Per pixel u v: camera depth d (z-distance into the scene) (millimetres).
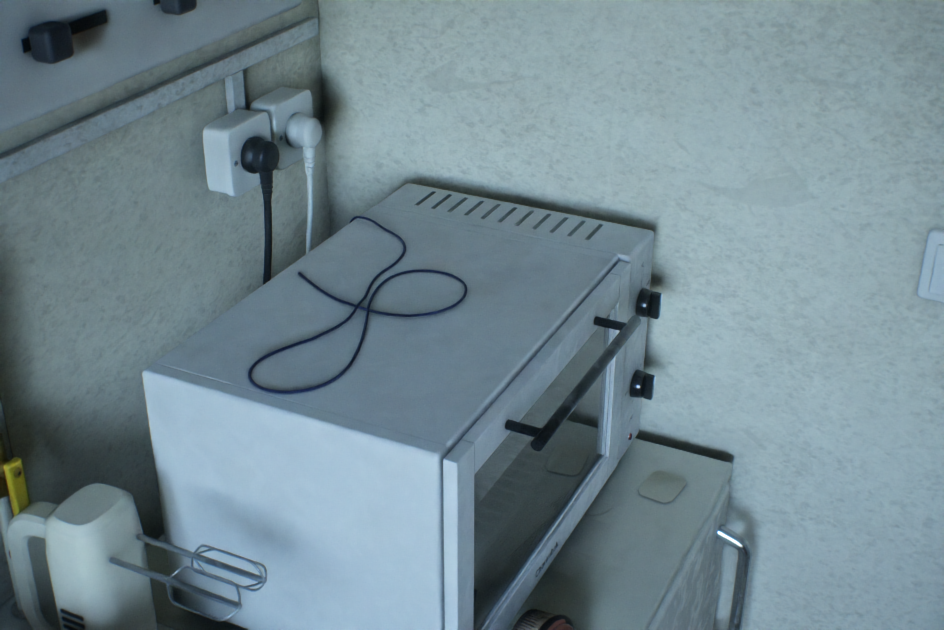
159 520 1534
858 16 1318
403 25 1564
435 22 1542
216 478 1207
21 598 1227
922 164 1355
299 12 1572
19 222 1218
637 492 1527
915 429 1491
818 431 1550
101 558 1123
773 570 1669
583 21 1456
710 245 1507
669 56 1429
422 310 1297
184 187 1439
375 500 1124
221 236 1524
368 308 1287
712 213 1488
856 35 1328
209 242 1505
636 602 1355
